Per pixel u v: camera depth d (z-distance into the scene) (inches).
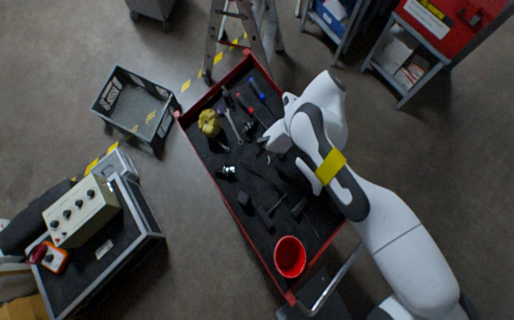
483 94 74.12
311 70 77.16
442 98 73.84
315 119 18.26
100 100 67.89
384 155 68.44
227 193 32.54
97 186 47.73
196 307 57.15
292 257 29.79
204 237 61.92
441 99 73.74
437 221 62.97
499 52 78.63
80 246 49.88
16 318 41.02
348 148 69.11
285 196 32.39
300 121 18.94
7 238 50.82
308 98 22.35
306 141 18.72
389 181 66.17
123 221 52.04
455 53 52.46
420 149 68.94
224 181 33.04
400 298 15.44
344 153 68.66
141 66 77.85
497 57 78.06
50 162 68.14
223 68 77.50
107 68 77.61
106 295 56.92
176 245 61.35
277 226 31.22
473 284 58.64
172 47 80.09
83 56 78.97
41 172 67.28
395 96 74.18
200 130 32.88
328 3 73.67
